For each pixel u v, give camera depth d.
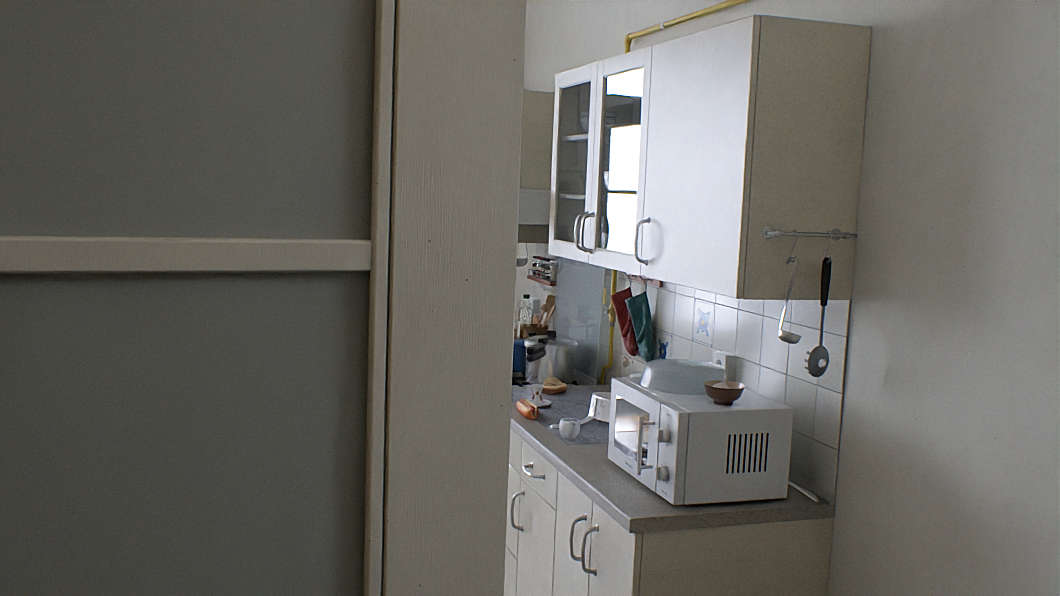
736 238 2.454
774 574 2.591
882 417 2.435
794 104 2.435
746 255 2.447
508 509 3.536
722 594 2.550
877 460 2.453
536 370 4.121
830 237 2.451
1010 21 2.037
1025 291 1.999
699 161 2.645
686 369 3.450
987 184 2.100
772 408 2.563
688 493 2.516
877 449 2.453
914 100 2.324
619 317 3.870
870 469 2.479
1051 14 1.934
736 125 2.455
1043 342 1.954
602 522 2.664
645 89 2.984
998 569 2.065
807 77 2.437
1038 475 1.964
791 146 2.447
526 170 4.529
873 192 2.471
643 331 3.646
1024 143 2.002
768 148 2.428
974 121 2.137
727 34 2.499
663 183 2.861
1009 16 2.039
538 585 3.199
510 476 3.512
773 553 2.581
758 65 2.393
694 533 2.501
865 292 2.502
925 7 2.286
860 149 2.509
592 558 2.735
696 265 2.661
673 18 3.573
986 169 2.103
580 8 4.502
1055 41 1.925
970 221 2.148
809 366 2.492
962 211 2.172
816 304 2.696
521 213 3.913
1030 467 1.984
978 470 2.122
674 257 2.790
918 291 2.310
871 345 2.478
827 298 2.476
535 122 4.514
